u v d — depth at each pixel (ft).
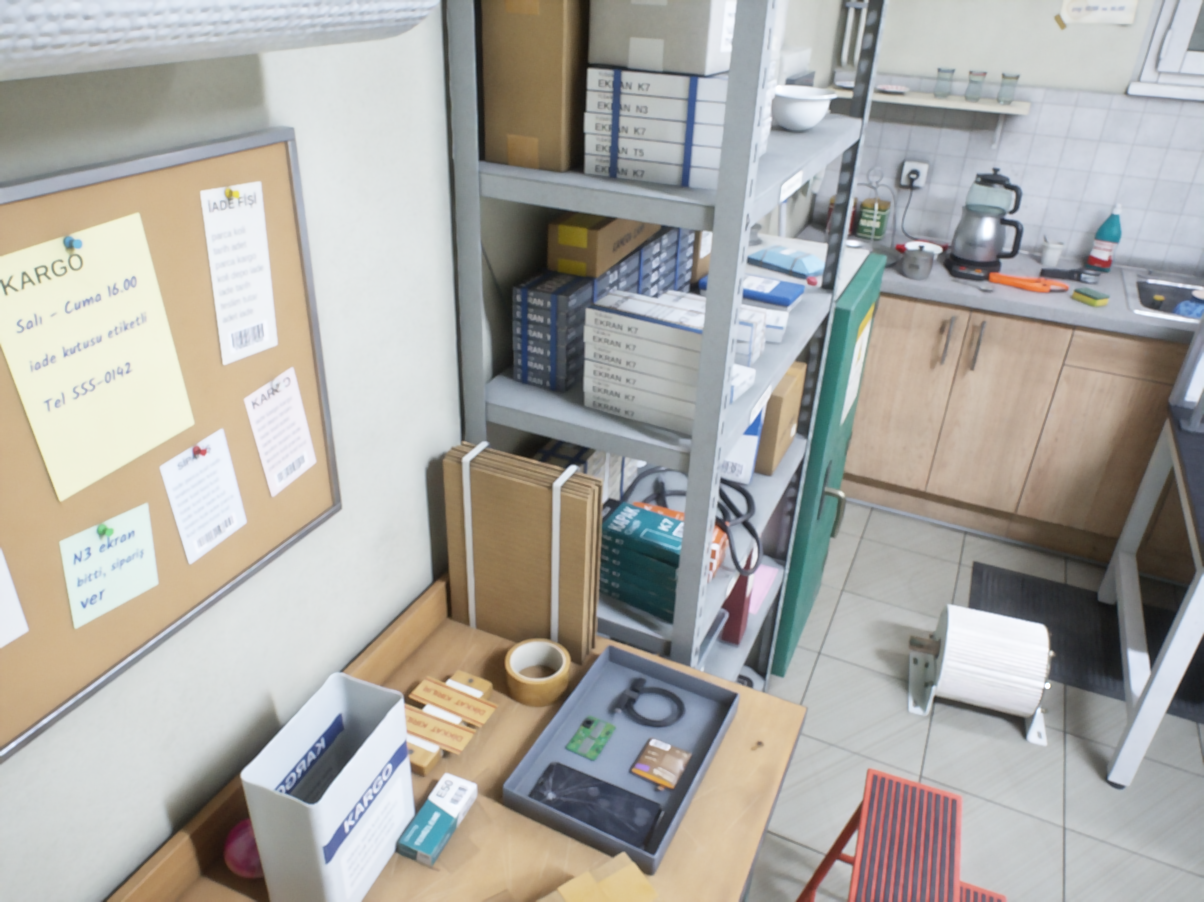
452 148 3.886
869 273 6.835
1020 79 9.729
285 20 1.967
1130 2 9.031
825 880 6.513
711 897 3.360
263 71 2.842
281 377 3.188
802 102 4.756
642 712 4.148
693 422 3.910
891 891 4.769
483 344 4.542
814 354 6.303
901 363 9.824
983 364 9.451
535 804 3.573
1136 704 7.073
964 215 9.576
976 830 6.933
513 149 3.887
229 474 3.066
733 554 4.989
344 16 2.127
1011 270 9.821
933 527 10.619
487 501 4.193
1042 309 8.846
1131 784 7.379
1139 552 9.823
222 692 3.368
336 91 3.159
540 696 4.134
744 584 5.983
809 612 8.529
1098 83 9.445
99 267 2.433
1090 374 9.041
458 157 3.835
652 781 3.794
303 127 3.057
